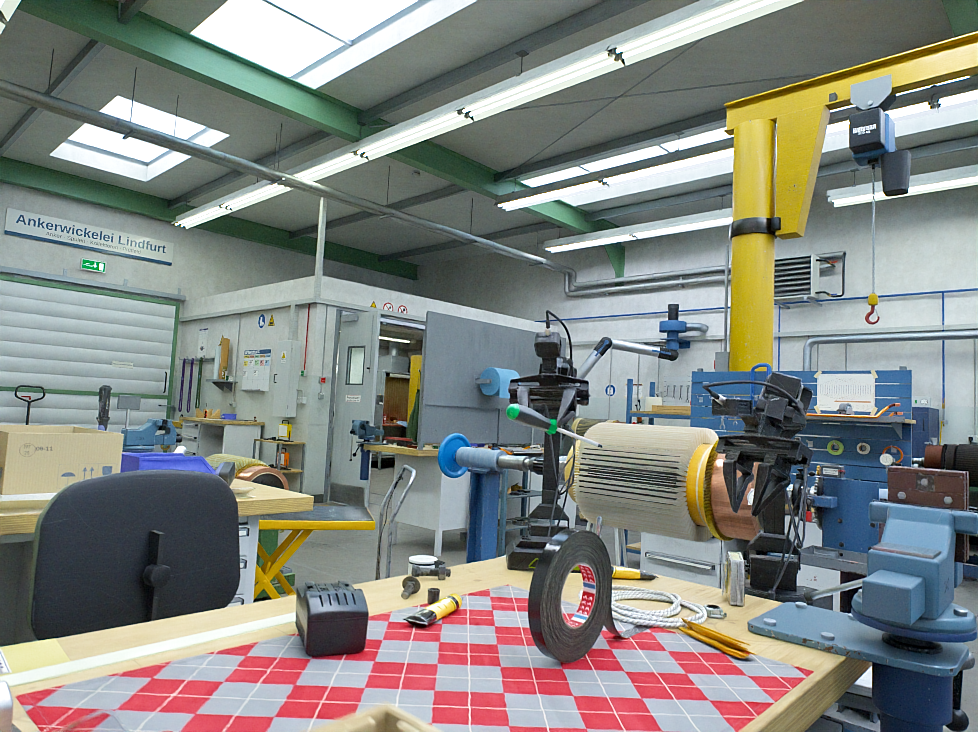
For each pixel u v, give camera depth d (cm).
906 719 87.0
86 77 633.6
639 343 1010.6
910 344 766.7
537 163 786.2
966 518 92.9
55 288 914.3
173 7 512.8
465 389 540.6
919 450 696.5
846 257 822.8
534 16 501.9
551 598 78.4
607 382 1046.0
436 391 517.1
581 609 85.5
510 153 769.2
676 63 557.3
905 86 385.0
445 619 96.1
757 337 422.9
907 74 386.4
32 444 169.9
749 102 451.5
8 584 209.1
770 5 404.8
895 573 86.8
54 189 909.6
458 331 535.8
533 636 78.2
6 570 208.8
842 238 828.0
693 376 429.8
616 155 758.8
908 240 777.7
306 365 784.4
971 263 733.2
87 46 568.3
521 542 131.2
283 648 81.3
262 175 704.7
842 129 561.7
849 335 795.4
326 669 75.5
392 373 1278.8
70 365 926.0
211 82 570.0
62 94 672.3
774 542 134.1
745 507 199.5
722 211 831.9
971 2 411.7
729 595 111.7
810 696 77.7
